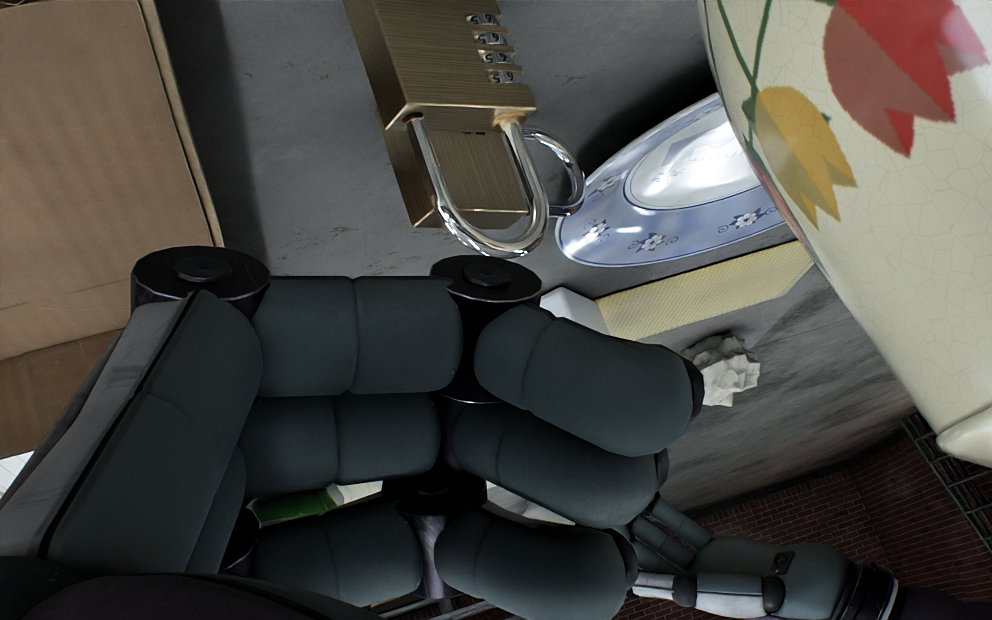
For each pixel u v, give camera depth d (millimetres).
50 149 374
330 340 126
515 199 432
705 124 527
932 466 10686
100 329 530
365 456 141
